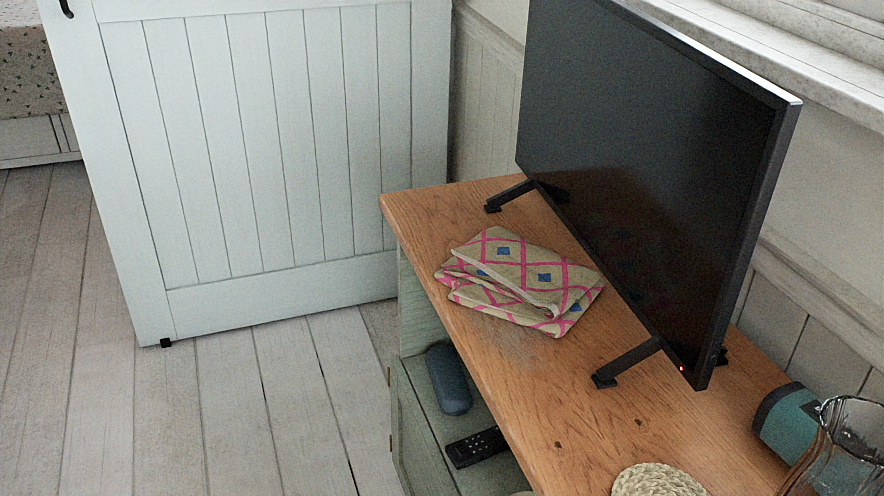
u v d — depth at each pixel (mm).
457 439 1184
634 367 831
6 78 2496
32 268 2197
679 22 927
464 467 1134
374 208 1914
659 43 715
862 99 694
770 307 889
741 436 747
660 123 733
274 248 1876
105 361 1862
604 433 745
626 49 779
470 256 991
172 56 1522
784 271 849
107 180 1613
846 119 745
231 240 1818
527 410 770
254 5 1514
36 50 2489
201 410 1730
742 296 935
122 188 1635
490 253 990
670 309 763
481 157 1756
